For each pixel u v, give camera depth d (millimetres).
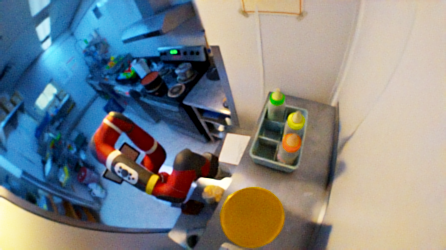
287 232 314
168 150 2165
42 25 795
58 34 2144
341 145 358
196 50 1485
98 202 1750
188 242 576
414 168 69
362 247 97
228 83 823
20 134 902
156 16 978
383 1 121
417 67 75
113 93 3329
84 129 3222
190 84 1501
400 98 121
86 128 3215
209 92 1354
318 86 555
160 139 2330
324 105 527
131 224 1529
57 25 1508
